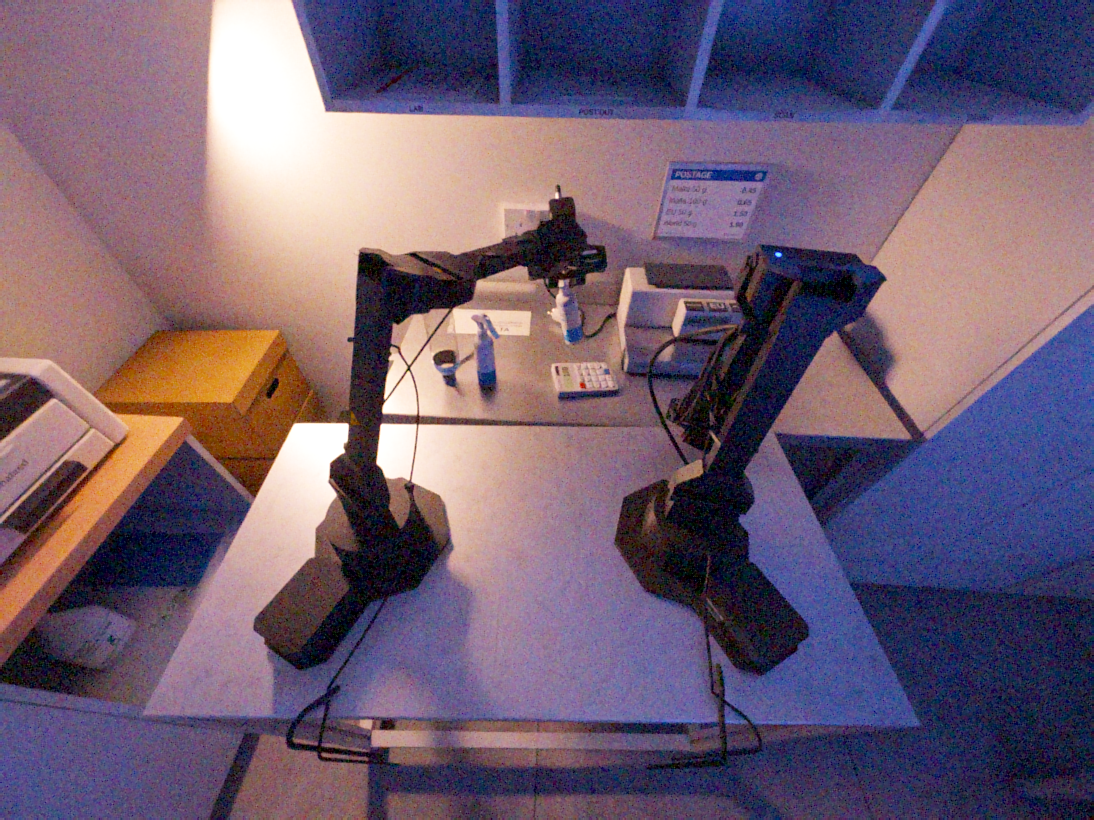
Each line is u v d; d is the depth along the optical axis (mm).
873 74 602
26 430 675
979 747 1223
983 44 717
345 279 1191
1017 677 1342
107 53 836
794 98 626
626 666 539
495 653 549
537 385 951
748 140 875
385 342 446
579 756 1203
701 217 985
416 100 622
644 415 890
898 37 561
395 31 774
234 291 1248
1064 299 653
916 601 1497
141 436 847
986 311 767
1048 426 819
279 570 623
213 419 1139
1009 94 642
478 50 786
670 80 692
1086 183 634
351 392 489
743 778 1173
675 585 601
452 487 721
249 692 520
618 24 747
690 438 630
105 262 1166
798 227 1001
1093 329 653
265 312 1300
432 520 669
